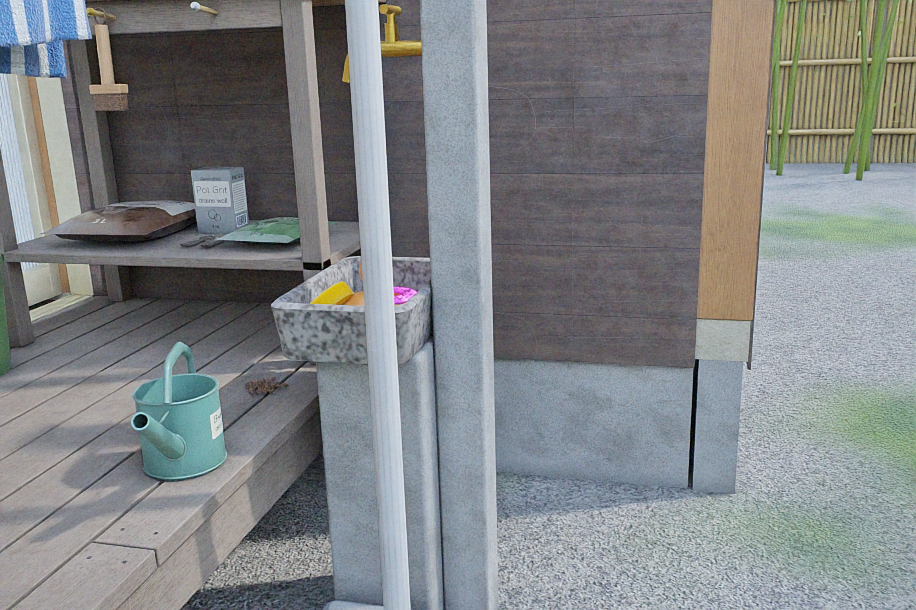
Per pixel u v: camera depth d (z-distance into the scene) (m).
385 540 1.319
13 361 1.918
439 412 1.556
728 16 1.860
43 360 1.919
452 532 1.620
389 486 1.290
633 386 2.162
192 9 1.679
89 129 2.256
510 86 2.011
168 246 1.957
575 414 2.221
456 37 1.362
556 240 2.086
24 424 1.571
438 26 1.365
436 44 1.373
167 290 2.398
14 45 0.717
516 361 2.220
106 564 1.114
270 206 2.248
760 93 1.887
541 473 2.293
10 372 1.849
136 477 1.350
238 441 1.470
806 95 8.292
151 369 1.849
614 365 2.158
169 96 2.231
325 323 1.407
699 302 2.047
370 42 1.115
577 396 2.206
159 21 1.702
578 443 2.242
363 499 1.556
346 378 1.494
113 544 1.166
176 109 2.237
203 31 2.159
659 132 1.958
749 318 2.029
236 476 1.358
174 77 2.213
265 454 1.454
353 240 1.957
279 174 2.217
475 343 1.501
